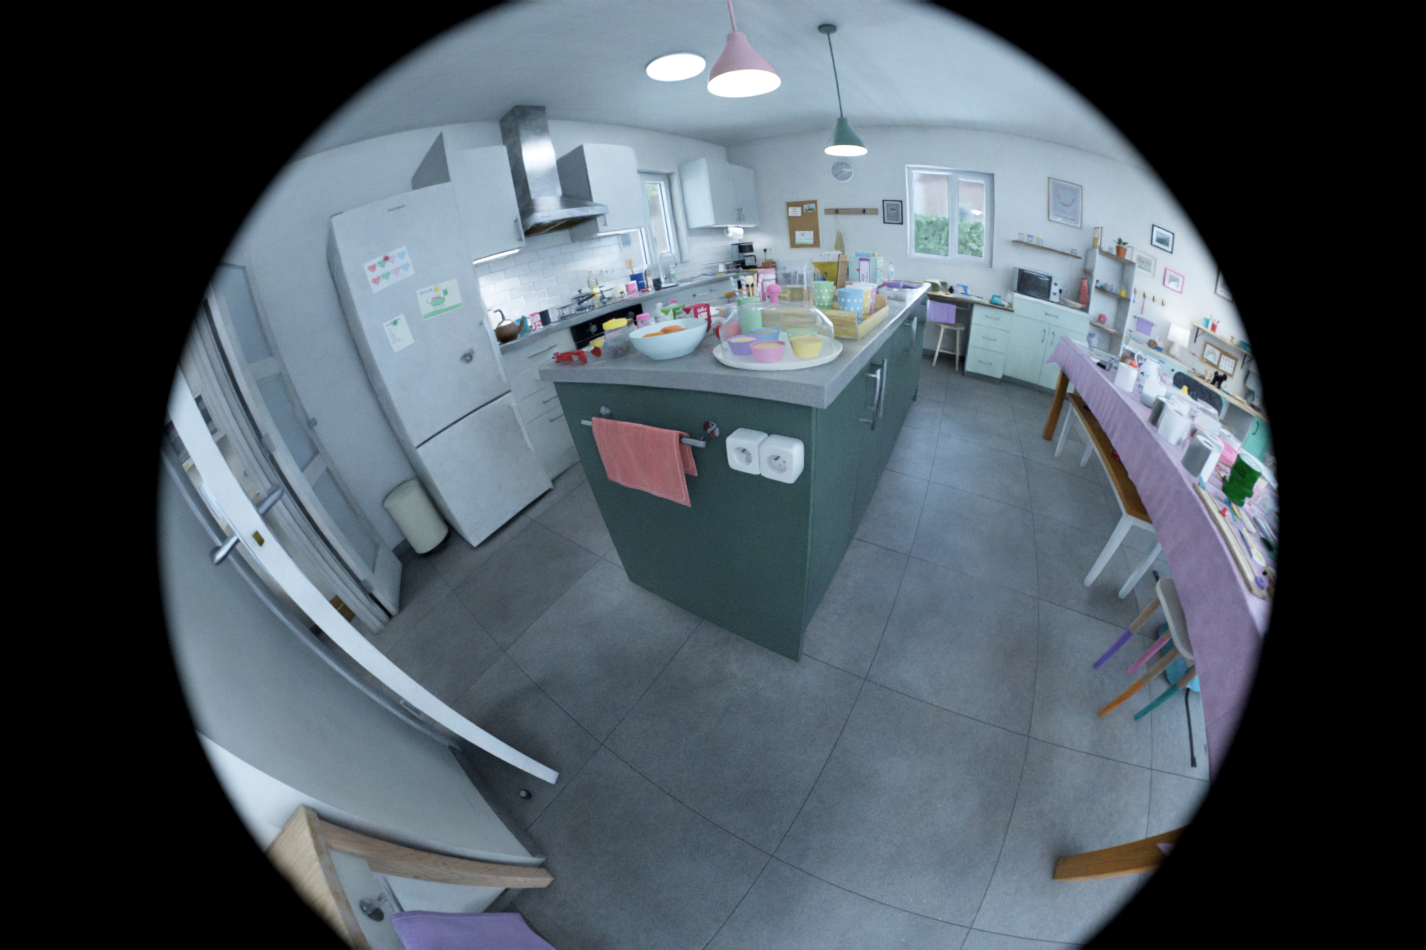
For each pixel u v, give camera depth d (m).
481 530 1.764
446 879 0.362
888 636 1.154
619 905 0.606
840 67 1.107
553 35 0.591
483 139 1.243
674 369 0.677
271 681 0.292
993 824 0.608
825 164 2.631
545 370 0.906
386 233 0.835
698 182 2.642
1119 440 0.853
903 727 0.907
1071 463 1.728
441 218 1.003
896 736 0.892
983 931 0.382
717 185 2.702
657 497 1.006
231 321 0.449
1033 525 1.409
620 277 2.681
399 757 0.560
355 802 0.297
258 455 0.723
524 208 1.606
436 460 1.448
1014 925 0.357
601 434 0.837
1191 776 0.346
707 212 2.836
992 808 0.644
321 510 1.061
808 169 2.755
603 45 0.780
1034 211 1.808
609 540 1.722
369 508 1.626
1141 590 0.964
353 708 0.529
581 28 0.597
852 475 1.005
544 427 2.026
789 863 0.675
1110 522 1.302
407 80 0.454
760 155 2.858
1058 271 2.025
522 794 0.825
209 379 0.428
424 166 0.945
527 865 0.637
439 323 1.235
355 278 0.819
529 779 0.893
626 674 1.178
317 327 1.034
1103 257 1.600
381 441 1.600
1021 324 2.344
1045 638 0.986
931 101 1.317
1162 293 1.329
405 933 0.142
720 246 3.540
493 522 1.818
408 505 1.627
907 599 1.253
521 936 0.283
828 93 1.517
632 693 1.121
